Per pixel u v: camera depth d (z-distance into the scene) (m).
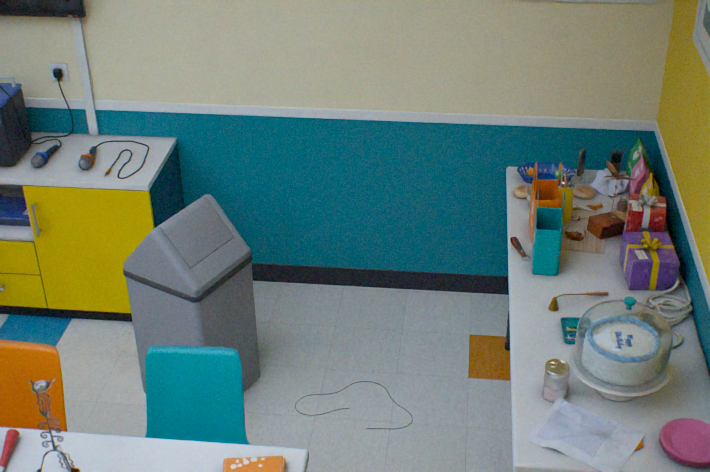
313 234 4.784
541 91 4.287
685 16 3.819
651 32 4.104
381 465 3.873
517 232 3.901
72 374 4.357
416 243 4.746
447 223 4.672
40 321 4.686
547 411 3.029
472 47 4.221
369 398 4.204
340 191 4.647
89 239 4.389
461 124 4.407
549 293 3.551
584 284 3.596
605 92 4.258
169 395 3.289
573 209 4.046
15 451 2.908
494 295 4.826
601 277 3.633
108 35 4.375
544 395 3.075
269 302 4.796
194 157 4.640
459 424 4.064
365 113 4.424
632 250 3.562
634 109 4.283
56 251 4.442
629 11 4.070
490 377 4.311
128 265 3.883
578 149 4.407
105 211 4.305
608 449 2.876
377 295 4.836
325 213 4.717
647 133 4.333
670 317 3.414
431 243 4.737
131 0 4.281
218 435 3.318
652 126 4.306
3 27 4.411
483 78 4.286
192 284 3.744
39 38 4.419
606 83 4.237
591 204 4.079
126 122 4.585
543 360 3.235
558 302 3.505
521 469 2.850
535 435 2.941
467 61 4.255
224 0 4.235
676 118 3.893
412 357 4.432
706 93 3.420
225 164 4.641
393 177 4.579
